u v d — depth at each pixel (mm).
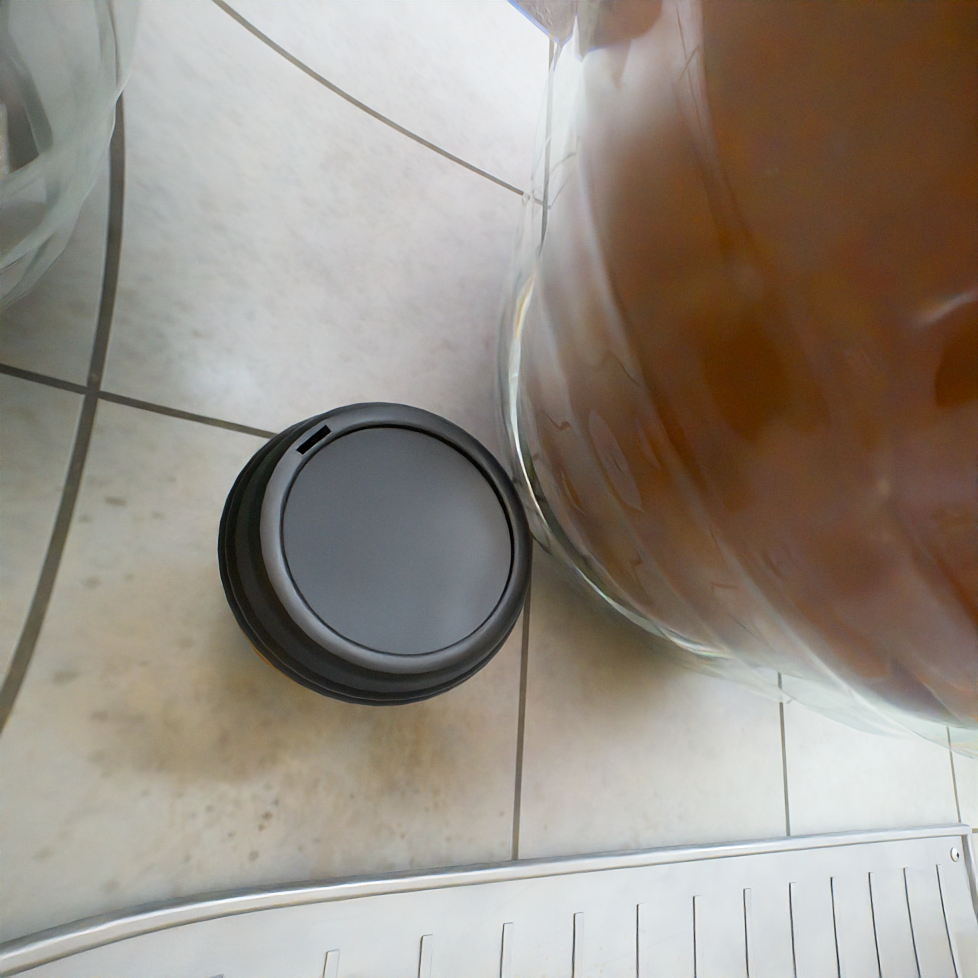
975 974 360
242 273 227
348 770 214
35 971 170
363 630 122
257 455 127
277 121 245
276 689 207
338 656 117
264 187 237
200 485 207
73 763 179
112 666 186
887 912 335
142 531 196
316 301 239
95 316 202
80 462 192
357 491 126
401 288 258
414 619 128
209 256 222
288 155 244
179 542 200
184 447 206
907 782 370
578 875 247
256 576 113
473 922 223
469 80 297
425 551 132
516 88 312
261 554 112
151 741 188
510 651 253
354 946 202
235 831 194
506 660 251
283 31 254
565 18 1680
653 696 286
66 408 193
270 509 114
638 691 283
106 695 184
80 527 189
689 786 287
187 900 182
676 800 282
